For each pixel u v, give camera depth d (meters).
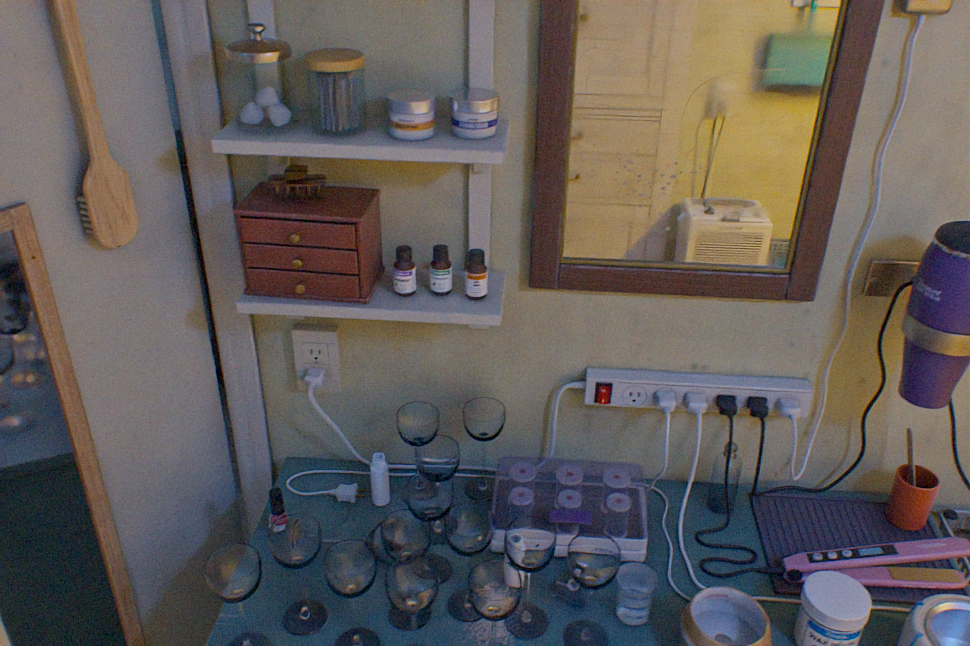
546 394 1.403
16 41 1.015
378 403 1.438
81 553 1.308
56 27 1.047
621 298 1.305
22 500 1.199
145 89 1.166
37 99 1.054
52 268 1.136
